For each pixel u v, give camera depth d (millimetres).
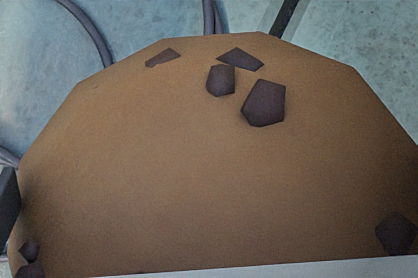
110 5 379
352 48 356
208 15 361
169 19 373
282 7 376
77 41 378
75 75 375
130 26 375
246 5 368
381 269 52
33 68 379
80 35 378
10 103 377
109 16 378
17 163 359
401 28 354
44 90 375
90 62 375
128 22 376
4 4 389
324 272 53
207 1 362
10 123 375
